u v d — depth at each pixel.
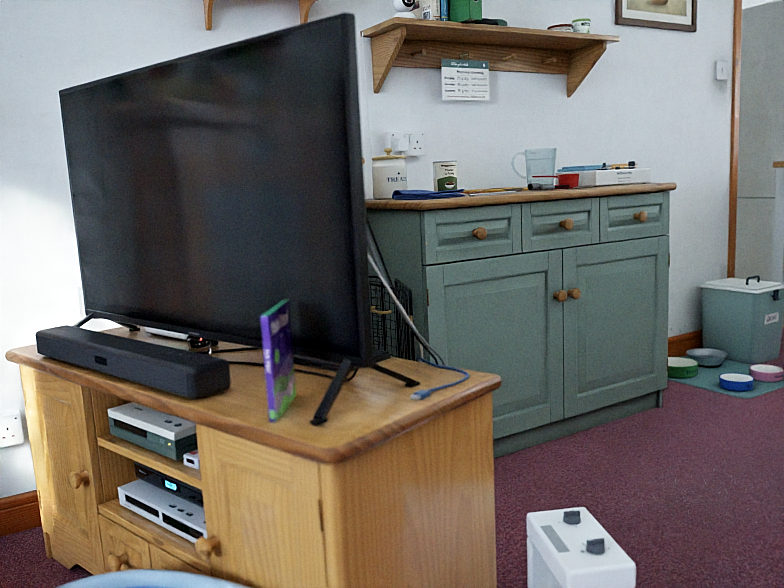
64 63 1.878
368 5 2.321
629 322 2.497
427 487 1.179
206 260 1.386
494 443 2.273
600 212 2.356
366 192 2.398
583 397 2.417
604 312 2.424
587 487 2.036
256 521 1.147
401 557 1.139
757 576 1.552
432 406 1.140
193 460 1.331
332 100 1.097
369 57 2.345
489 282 2.153
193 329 1.455
